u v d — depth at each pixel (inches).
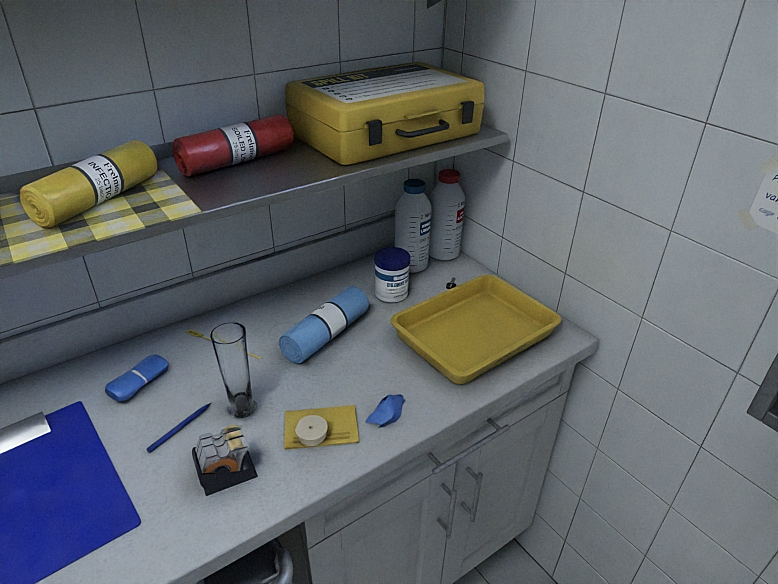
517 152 49.92
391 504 44.02
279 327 49.39
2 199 36.77
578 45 41.46
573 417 54.97
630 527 53.21
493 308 51.86
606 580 58.78
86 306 45.04
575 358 47.49
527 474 58.35
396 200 59.22
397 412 40.94
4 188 37.48
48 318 43.67
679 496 47.15
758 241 35.37
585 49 41.10
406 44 50.84
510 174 51.54
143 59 38.92
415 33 50.84
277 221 51.83
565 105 44.15
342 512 40.66
